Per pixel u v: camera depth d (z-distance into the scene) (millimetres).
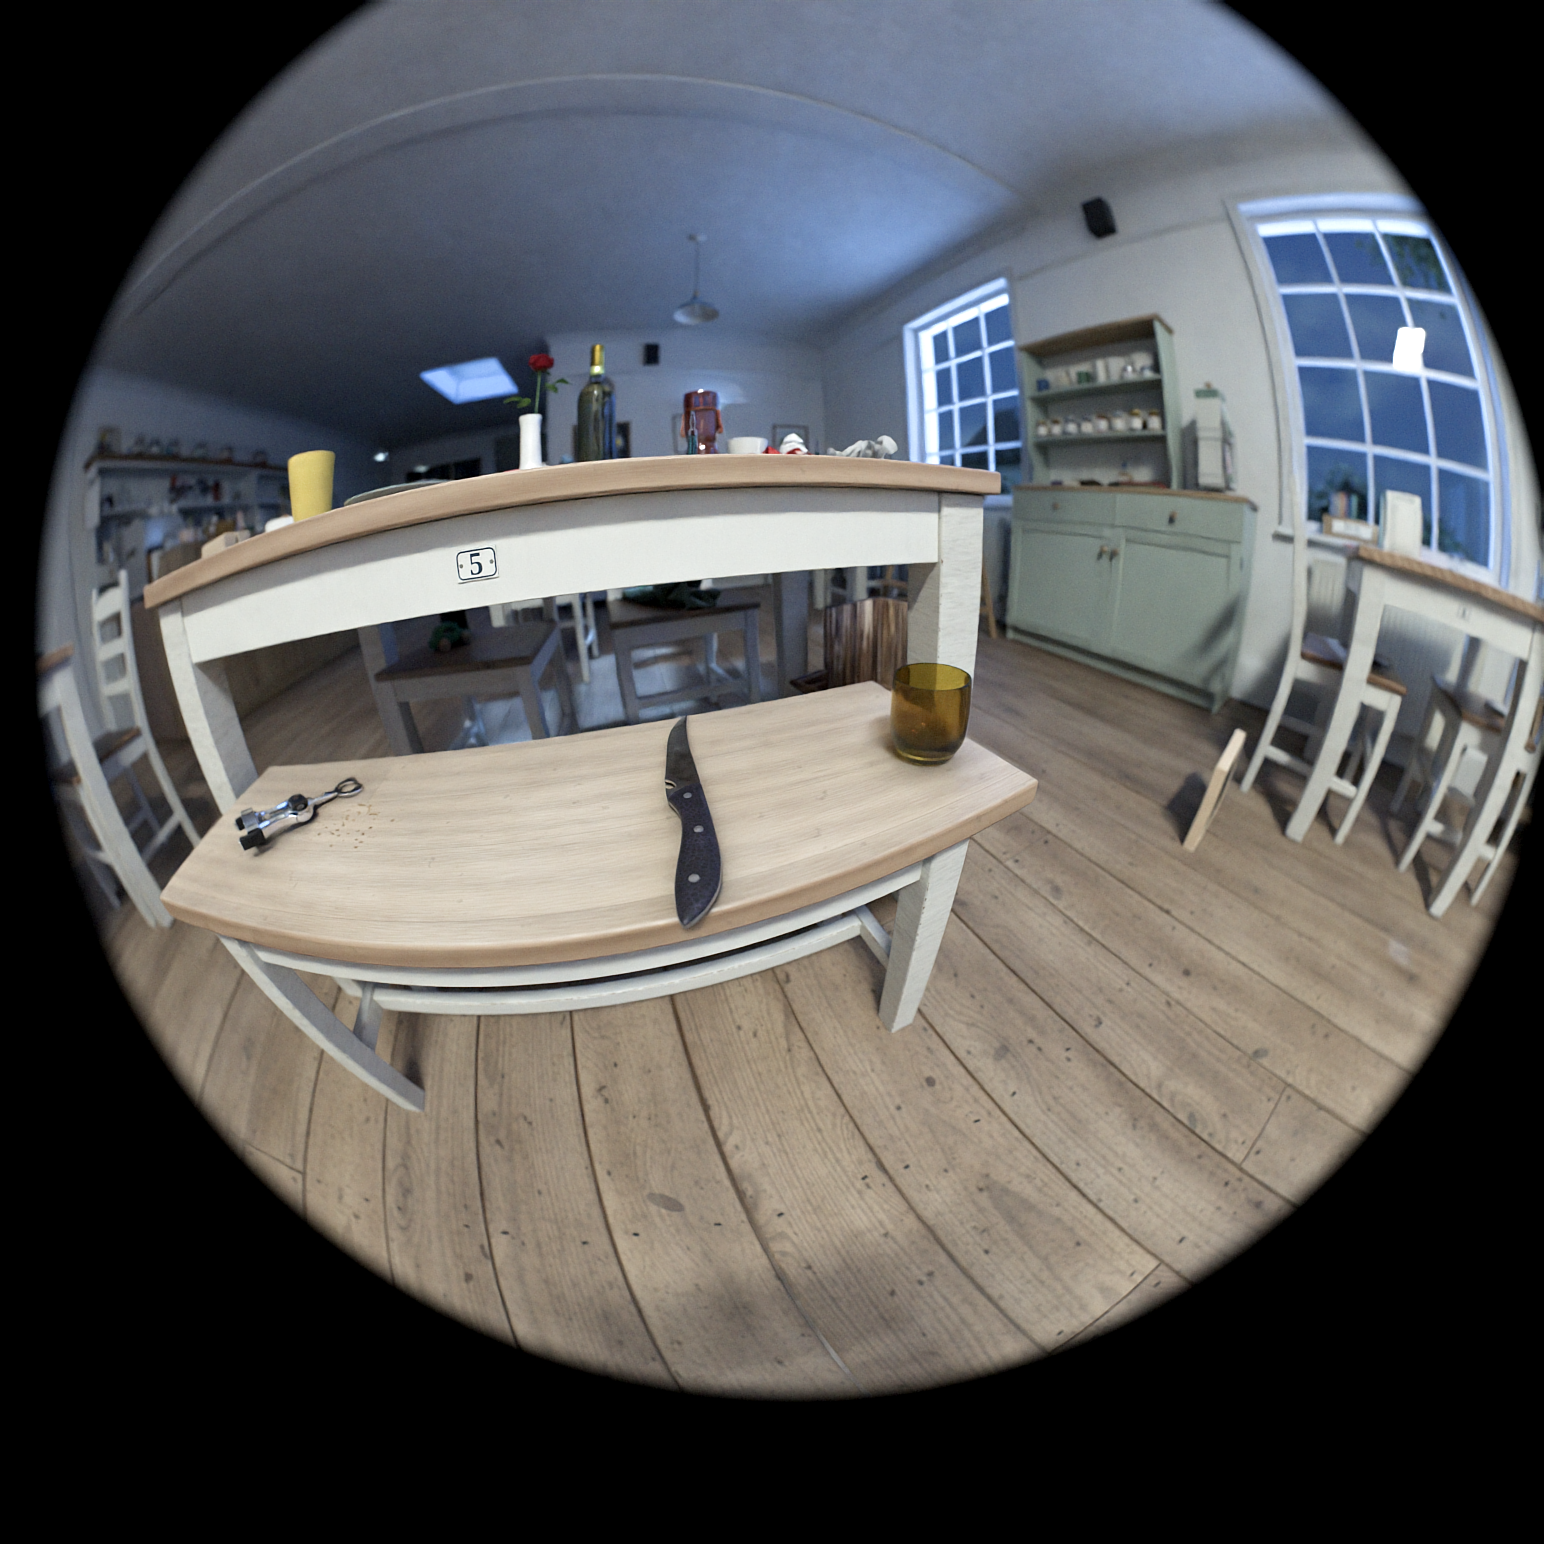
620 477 344
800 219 2034
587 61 506
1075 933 563
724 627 1215
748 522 421
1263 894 439
